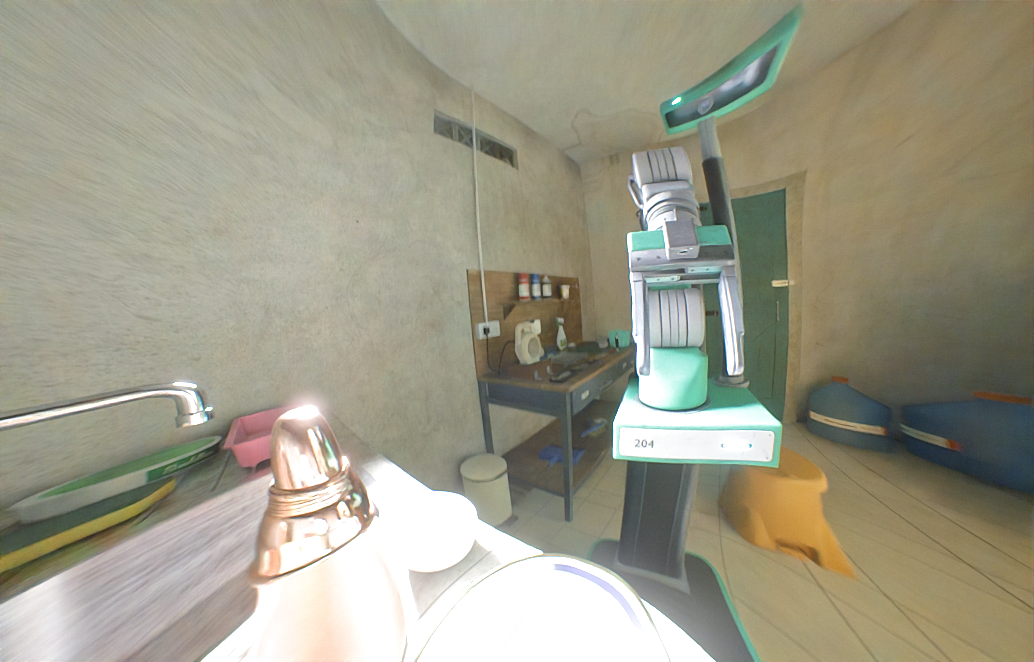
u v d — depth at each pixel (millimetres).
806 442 1632
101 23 650
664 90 1612
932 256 1523
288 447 150
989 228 1470
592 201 2938
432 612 235
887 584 936
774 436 333
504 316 1839
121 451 607
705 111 444
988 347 1503
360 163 1049
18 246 564
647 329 253
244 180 730
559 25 1184
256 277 759
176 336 637
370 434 1126
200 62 713
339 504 162
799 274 1786
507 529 1345
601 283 3022
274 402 802
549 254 2347
